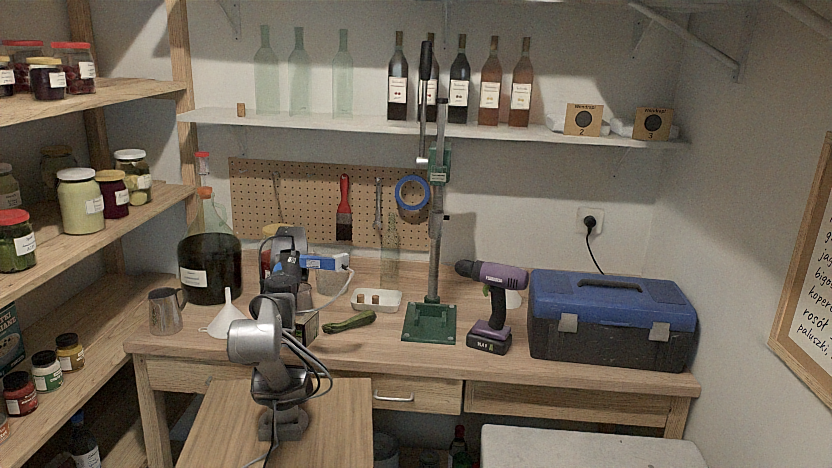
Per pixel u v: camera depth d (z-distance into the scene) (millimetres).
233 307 1563
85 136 1853
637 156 1789
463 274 1497
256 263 1985
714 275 1392
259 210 1924
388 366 1457
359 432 1228
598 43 1688
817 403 981
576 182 1830
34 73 1217
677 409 1467
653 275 1804
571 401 1486
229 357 866
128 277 1980
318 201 1898
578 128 1600
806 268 1019
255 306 947
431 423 2177
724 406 1301
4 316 1404
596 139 1585
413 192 1864
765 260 1172
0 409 1293
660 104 1732
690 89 1609
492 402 1505
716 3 1264
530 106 1762
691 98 1598
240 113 1659
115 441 1726
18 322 1454
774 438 1099
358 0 1697
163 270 2044
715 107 1445
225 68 1792
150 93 1560
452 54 1729
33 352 1517
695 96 1572
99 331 1633
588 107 1580
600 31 1677
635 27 1660
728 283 1321
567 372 1449
